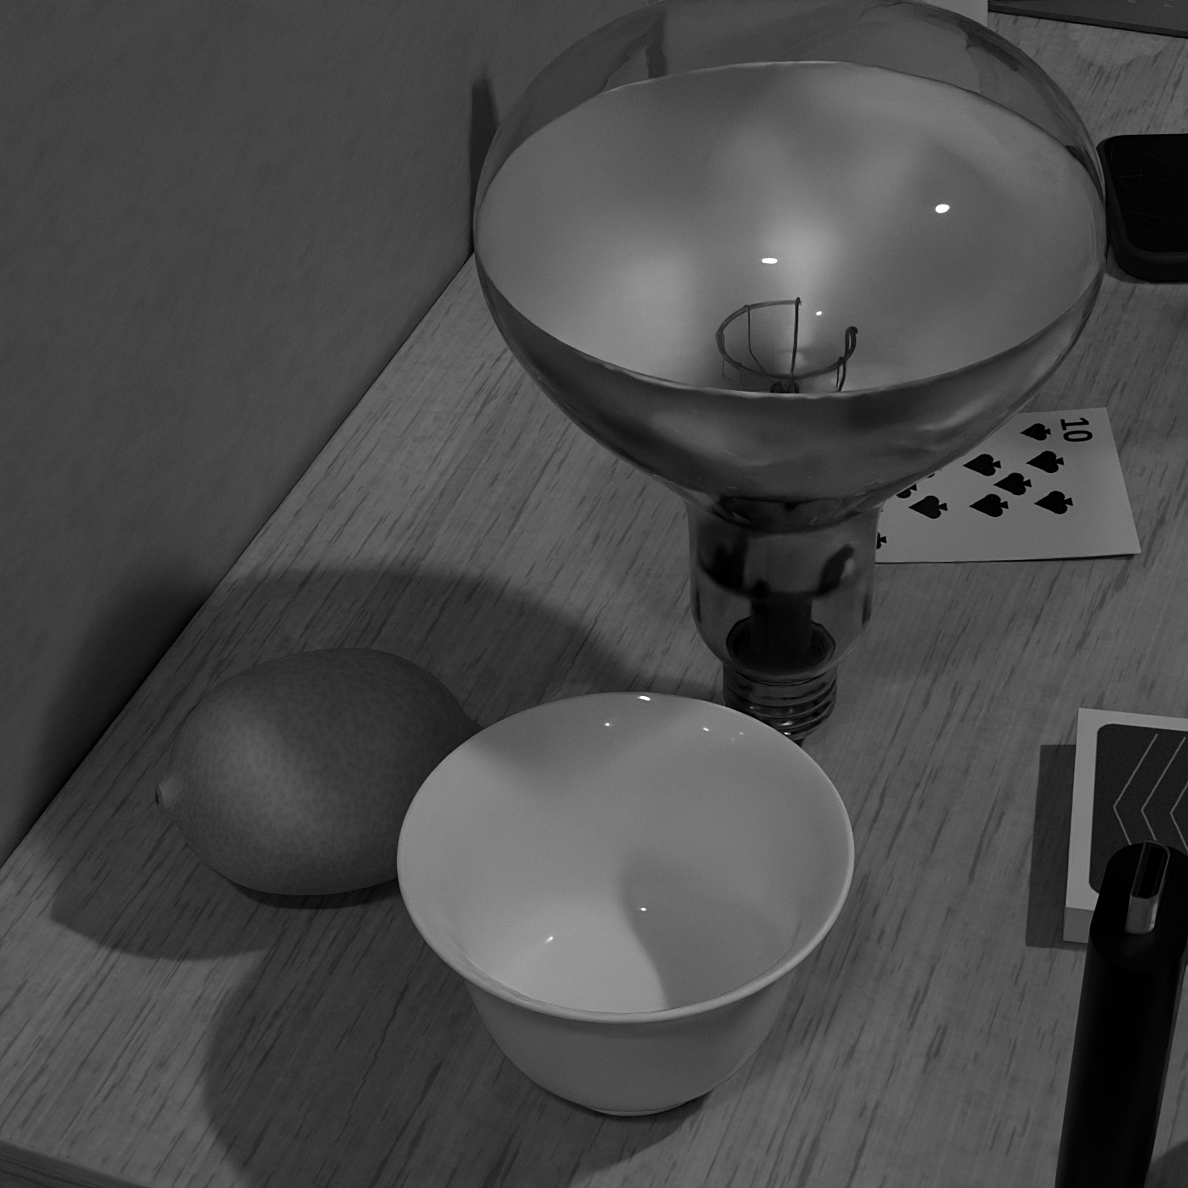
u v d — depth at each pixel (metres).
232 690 0.530
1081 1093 0.426
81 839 0.571
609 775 0.517
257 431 0.650
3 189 0.514
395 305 0.718
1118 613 0.618
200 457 0.622
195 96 0.582
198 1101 0.511
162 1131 0.506
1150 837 0.543
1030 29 0.856
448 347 0.720
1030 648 0.609
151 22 0.556
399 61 0.686
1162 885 0.406
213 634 0.625
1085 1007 0.415
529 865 0.519
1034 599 0.623
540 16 0.779
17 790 0.571
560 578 0.637
